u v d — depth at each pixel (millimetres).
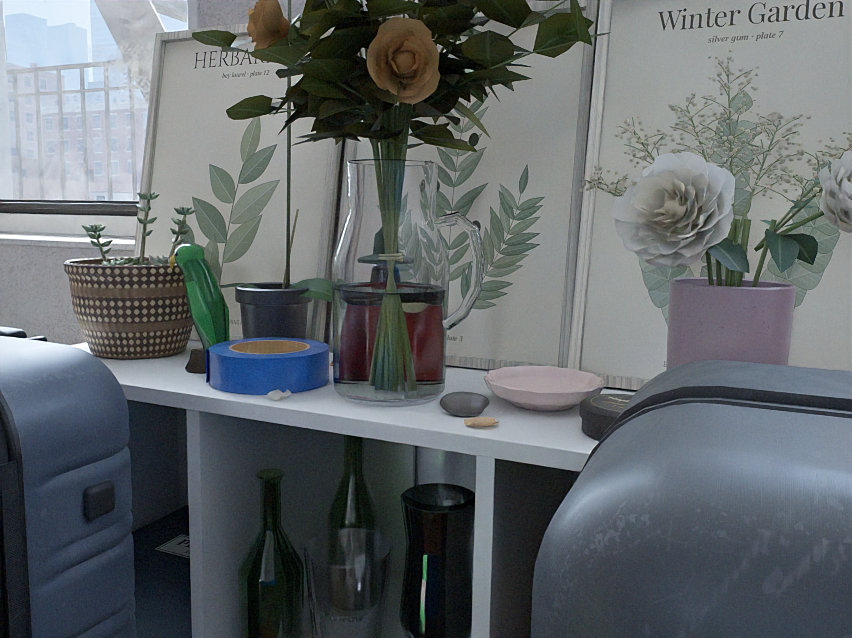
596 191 786
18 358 547
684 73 759
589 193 780
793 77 717
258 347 795
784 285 633
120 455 590
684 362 620
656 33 774
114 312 834
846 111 696
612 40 792
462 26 624
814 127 706
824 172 559
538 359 819
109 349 855
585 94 801
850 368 679
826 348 688
